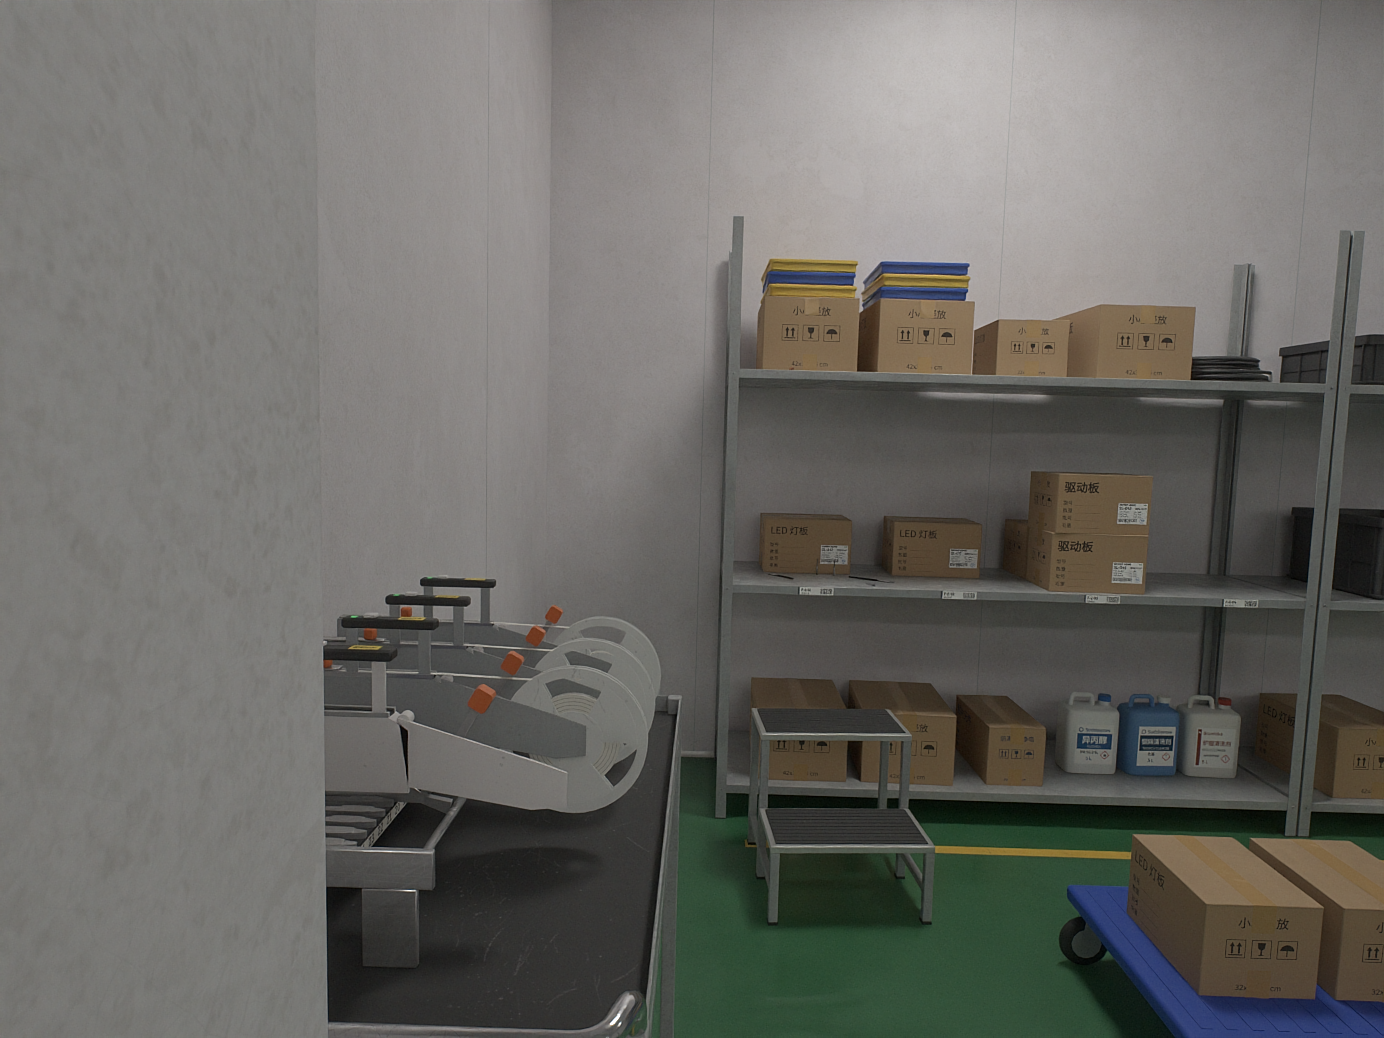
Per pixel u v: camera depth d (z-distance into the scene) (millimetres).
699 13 3406
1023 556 3298
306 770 211
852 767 3259
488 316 2566
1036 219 3457
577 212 3480
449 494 2226
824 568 3282
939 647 3616
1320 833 3083
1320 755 3152
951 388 3217
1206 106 3409
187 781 162
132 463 144
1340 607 2980
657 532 3590
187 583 160
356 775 913
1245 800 3050
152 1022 154
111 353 138
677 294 3503
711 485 3570
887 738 2640
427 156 1984
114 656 141
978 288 3484
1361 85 3394
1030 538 3228
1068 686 3623
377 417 1728
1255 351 3491
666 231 3482
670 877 1598
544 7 3260
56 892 130
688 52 3419
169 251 152
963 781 3153
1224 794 3098
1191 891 1877
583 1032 627
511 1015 752
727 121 3440
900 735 2642
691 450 3558
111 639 140
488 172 2519
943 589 3008
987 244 3468
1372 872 1976
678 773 1581
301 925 211
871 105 3427
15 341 119
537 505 3392
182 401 157
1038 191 3447
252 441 182
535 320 3254
